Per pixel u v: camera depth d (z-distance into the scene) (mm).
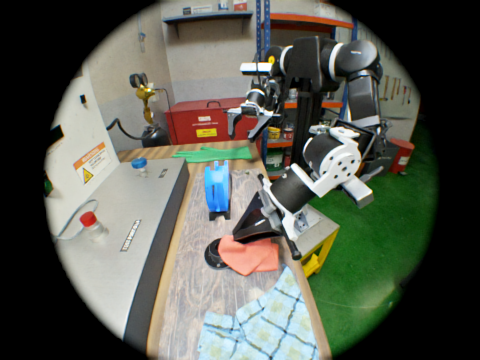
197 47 1476
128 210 330
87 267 224
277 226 236
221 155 668
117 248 256
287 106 1474
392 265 1085
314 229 838
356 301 930
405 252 1150
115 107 757
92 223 251
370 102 351
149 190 384
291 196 233
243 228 293
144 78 817
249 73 476
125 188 394
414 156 2459
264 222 252
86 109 367
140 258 242
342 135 204
